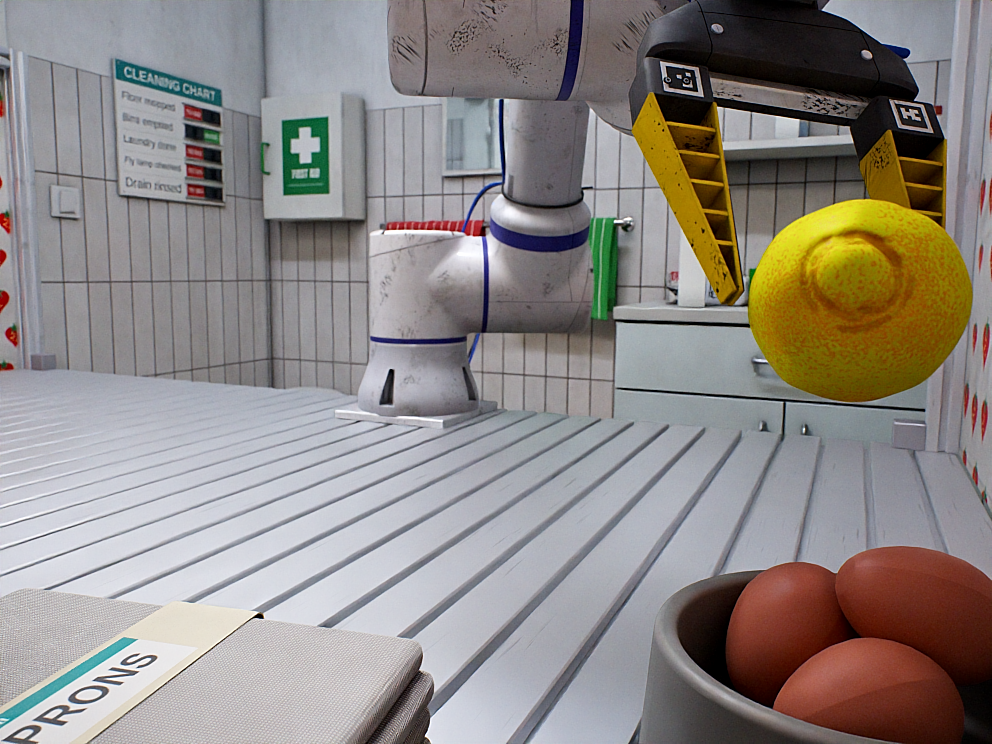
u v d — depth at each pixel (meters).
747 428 1.767
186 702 0.313
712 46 0.347
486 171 2.590
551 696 0.450
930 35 2.065
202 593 0.577
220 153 2.729
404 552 0.660
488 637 0.508
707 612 0.414
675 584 0.598
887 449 1.069
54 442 1.069
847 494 0.848
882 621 0.350
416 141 2.708
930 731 0.308
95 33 2.281
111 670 0.335
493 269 1.211
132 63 2.386
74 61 2.225
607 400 2.524
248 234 2.902
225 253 2.801
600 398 2.533
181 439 1.088
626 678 0.459
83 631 0.373
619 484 0.879
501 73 0.527
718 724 0.307
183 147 2.584
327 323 2.937
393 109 2.732
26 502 0.790
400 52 0.511
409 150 2.723
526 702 0.432
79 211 2.253
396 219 2.772
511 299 1.218
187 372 2.669
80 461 0.959
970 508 0.801
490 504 0.798
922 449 1.062
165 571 0.616
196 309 2.690
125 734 0.291
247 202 2.888
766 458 1.009
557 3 0.505
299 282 2.970
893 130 0.352
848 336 0.258
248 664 0.343
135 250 2.448
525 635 0.512
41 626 0.378
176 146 2.557
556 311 1.235
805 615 0.375
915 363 0.263
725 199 0.316
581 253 1.217
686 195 0.317
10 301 1.794
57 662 0.343
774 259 0.278
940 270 0.254
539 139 1.108
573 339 2.550
